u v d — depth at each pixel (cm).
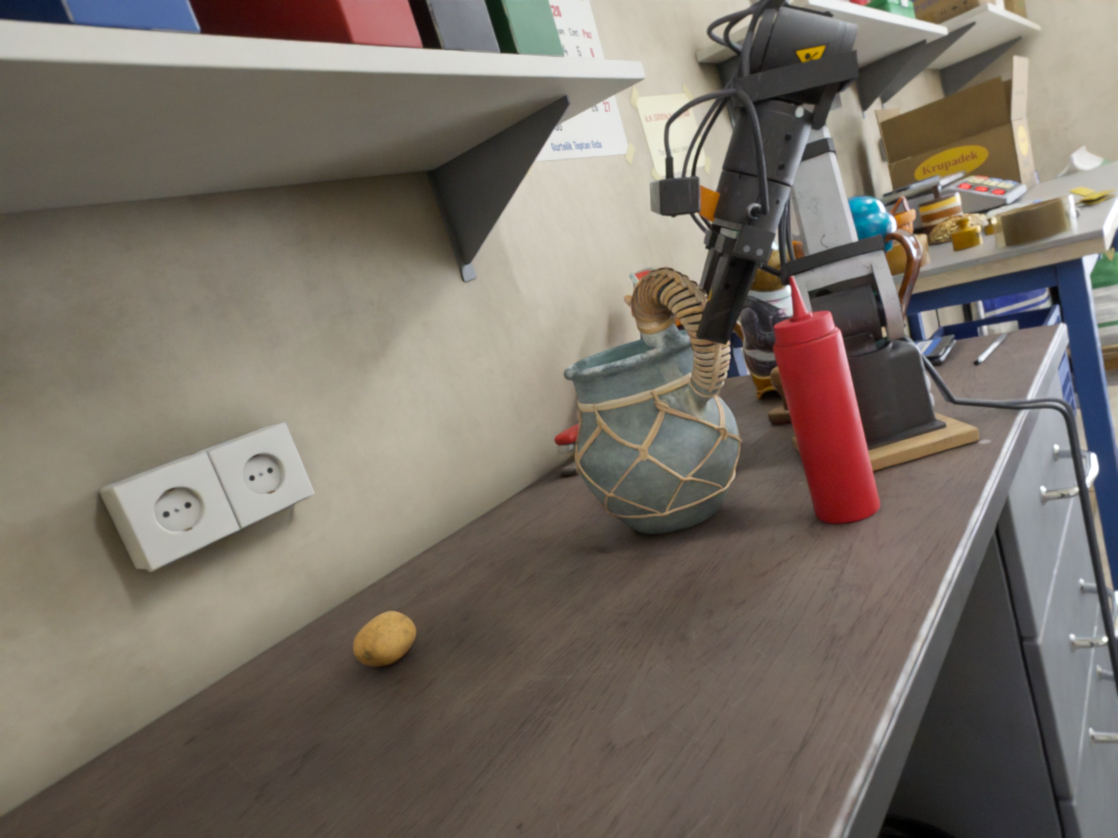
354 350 83.1
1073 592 88.0
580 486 92.7
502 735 44.9
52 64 39.0
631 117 131.1
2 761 56.5
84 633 61.1
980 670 75.1
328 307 81.1
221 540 70.0
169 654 65.7
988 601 72.0
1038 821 77.2
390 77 56.2
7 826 54.0
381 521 83.4
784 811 32.5
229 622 69.8
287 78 50.3
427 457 89.2
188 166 62.3
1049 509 82.1
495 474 97.4
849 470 57.2
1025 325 203.9
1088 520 72.6
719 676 43.8
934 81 305.4
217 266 72.4
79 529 61.6
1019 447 66.4
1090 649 92.8
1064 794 74.6
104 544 62.8
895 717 36.5
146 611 64.7
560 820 36.3
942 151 203.3
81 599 61.2
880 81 225.2
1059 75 301.3
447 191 94.0
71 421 61.9
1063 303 107.7
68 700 59.9
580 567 66.8
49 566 59.8
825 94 53.2
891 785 35.0
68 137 48.9
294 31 56.3
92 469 62.7
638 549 66.7
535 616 59.7
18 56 37.6
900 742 36.5
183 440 68.4
